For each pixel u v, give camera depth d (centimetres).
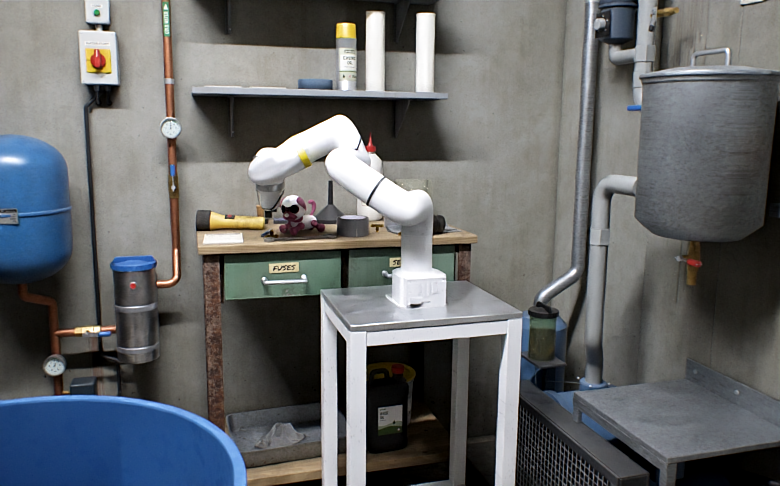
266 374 235.8
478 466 229.5
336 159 160.9
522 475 198.8
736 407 172.2
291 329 235.8
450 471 204.5
